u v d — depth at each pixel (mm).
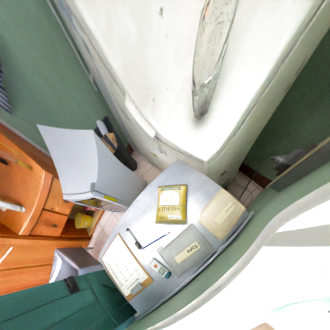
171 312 267
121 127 1208
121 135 1340
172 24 487
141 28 525
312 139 737
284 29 396
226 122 427
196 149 468
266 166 891
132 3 532
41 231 1119
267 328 488
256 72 407
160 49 504
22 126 1069
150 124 551
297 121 728
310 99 692
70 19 899
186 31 473
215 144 440
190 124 471
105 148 732
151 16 511
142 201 574
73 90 1093
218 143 436
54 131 774
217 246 486
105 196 871
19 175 943
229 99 426
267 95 474
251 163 947
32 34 998
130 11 536
